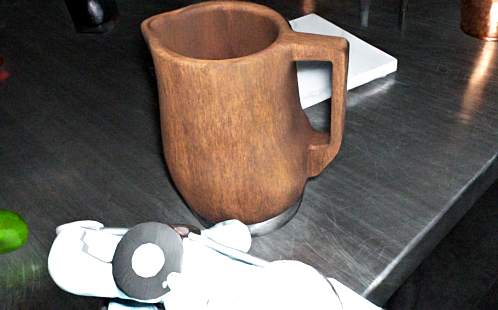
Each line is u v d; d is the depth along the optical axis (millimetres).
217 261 112
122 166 523
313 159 392
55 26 849
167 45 385
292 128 374
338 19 749
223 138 348
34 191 506
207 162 362
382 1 784
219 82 322
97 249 117
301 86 572
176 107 348
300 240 417
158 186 491
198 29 394
